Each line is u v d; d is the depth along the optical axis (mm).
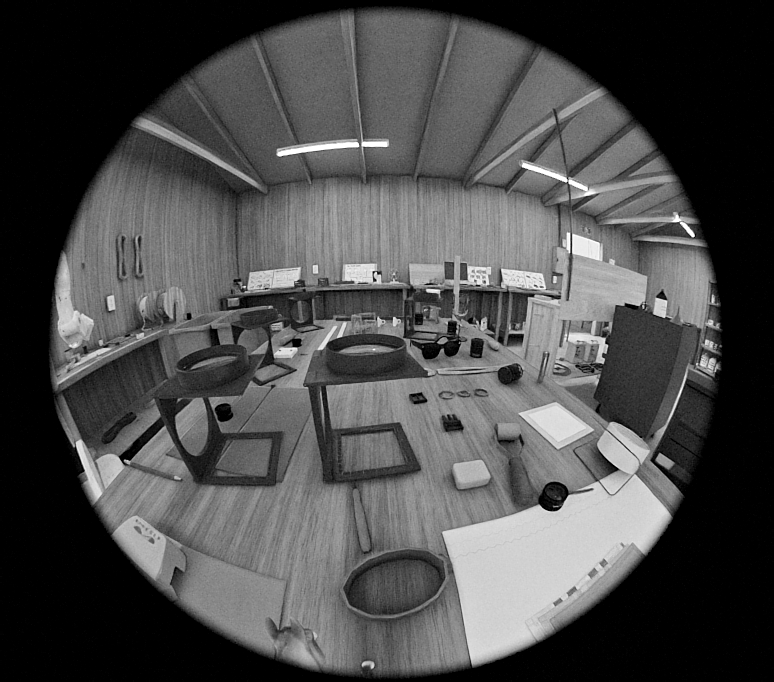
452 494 275
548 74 809
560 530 180
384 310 3593
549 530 186
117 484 169
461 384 589
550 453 319
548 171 1968
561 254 3260
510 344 3427
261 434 382
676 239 1872
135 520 113
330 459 313
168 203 1527
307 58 935
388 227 3215
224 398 496
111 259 970
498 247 3342
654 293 3031
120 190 828
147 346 1525
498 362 721
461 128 1940
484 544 192
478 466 298
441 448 369
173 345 1921
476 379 612
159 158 1138
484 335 1026
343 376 269
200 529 177
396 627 107
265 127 1733
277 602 119
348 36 460
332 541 208
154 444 295
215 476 267
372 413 475
